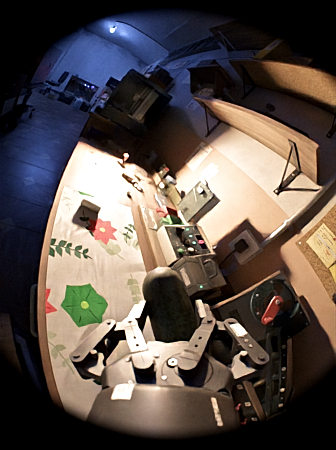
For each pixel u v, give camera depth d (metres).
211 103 0.579
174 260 0.424
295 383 0.231
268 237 0.465
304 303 0.336
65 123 2.335
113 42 2.670
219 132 0.752
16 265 0.657
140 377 0.063
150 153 1.182
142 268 0.393
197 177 0.797
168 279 0.171
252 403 0.175
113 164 0.691
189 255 0.446
